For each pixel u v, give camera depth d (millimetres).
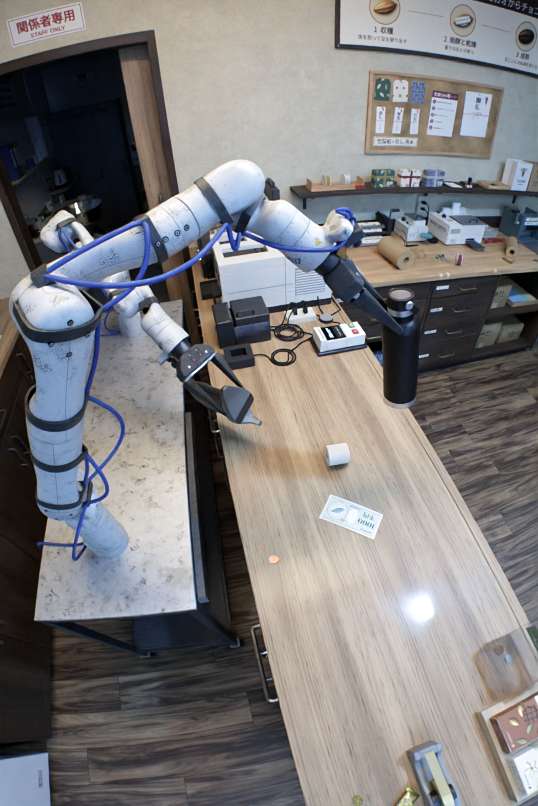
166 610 762
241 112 1640
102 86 3647
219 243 1594
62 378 437
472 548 830
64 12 1098
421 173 2067
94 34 1207
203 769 1055
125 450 1092
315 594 788
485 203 2297
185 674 1332
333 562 841
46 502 611
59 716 1164
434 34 1448
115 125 3698
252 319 1355
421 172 2063
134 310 876
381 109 1734
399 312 636
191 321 2673
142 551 866
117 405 1226
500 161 2073
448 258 2038
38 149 3034
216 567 1480
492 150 2008
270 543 884
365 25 1392
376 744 550
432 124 1832
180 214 448
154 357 1395
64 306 377
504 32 1445
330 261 570
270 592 797
